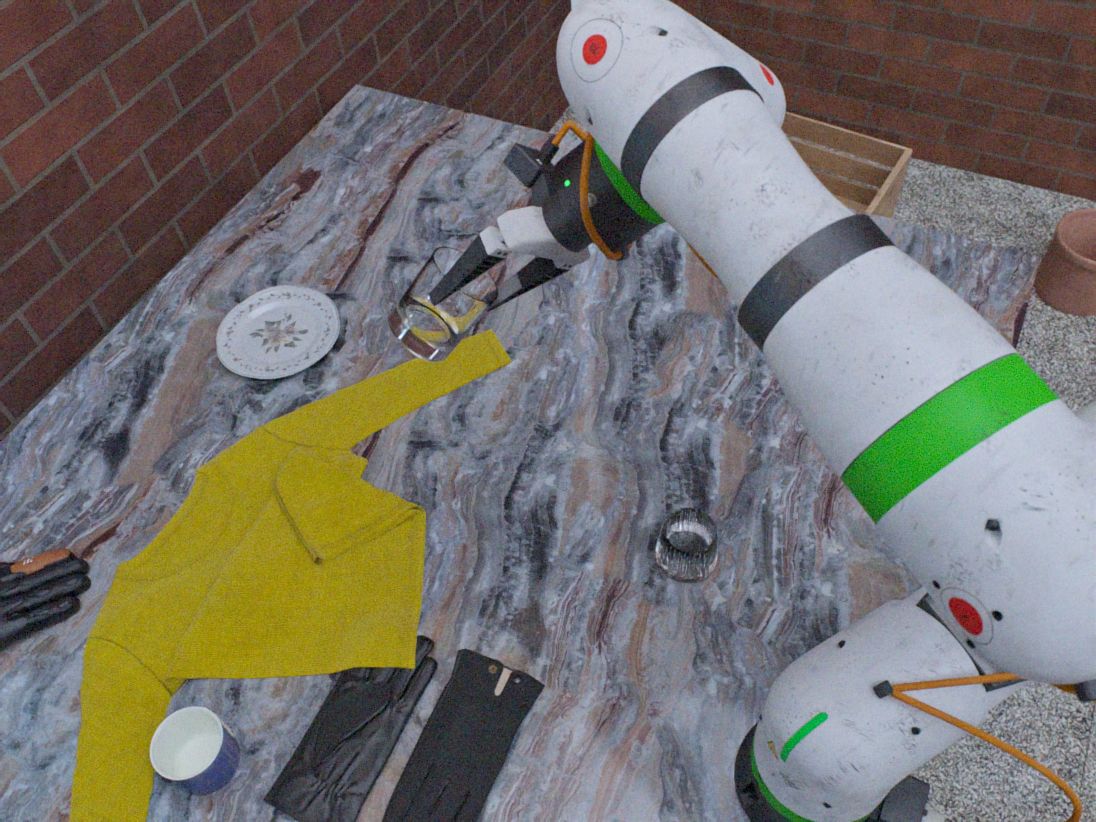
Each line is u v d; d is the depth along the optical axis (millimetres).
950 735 848
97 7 1386
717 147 601
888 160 2504
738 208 593
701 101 609
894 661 848
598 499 1270
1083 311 2339
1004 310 1421
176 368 1468
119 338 1516
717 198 601
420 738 1081
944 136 2666
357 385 1417
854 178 2603
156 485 1335
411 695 1110
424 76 2224
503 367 1422
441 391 1399
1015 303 1427
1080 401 2201
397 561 1231
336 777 1057
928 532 515
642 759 1059
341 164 1748
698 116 608
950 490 502
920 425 512
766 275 574
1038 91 2453
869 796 846
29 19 1298
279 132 1834
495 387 1400
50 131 1385
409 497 1293
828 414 551
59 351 1535
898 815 941
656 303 1480
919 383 515
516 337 1457
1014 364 522
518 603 1185
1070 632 475
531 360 1427
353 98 1873
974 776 1716
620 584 1191
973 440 499
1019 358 533
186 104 1600
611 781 1047
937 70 2536
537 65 2734
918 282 546
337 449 1348
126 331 1525
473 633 1165
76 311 1539
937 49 2495
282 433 1372
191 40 1563
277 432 1374
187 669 1139
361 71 2001
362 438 1358
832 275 554
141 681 1146
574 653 1140
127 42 1453
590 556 1218
